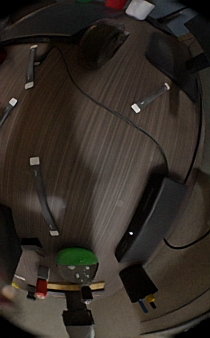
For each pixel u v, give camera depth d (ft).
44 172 0.351
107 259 0.509
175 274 0.388
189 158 0.550
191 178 0.590
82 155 0.379
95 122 0.371
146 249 0.443
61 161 0.362
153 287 0.346
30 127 0.309
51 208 0.376
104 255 0.494
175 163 0.512
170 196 0.406
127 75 0.366
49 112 0.320
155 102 0.424
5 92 0.232
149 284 0.380
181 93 0.467
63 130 0.346
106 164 0.408
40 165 0.343
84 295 0.316
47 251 0.398
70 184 0.384
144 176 0.463
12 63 0.188
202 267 0.244
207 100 0.525
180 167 0.531
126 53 0.336
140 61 0.364
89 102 0.352
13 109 0.269
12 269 0.182
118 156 0.415
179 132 0.492
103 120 0.378
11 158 0.303
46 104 0.310
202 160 0.599
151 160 0.461
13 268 0.193
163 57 0.353
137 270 0.538
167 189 0.392
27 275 0.379
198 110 0.540
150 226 0.405
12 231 0.299
